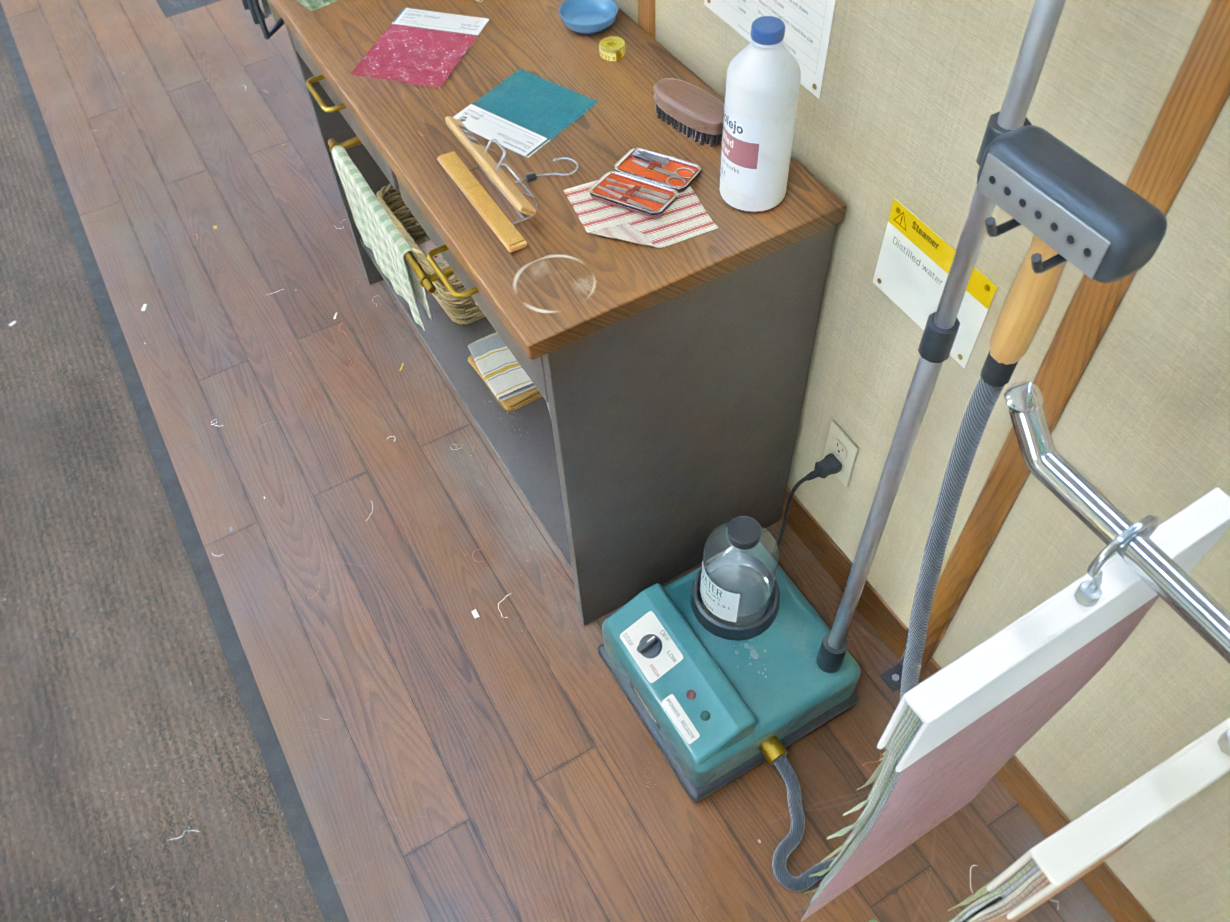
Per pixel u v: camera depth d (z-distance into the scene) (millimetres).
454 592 1936
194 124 2911
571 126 1468
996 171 731
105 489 2113
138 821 1685
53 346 2377
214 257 2553
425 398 2237
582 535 1630
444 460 2130
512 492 2073
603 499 1582
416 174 1414
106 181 2765
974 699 370
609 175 1382
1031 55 743
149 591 1958
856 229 1361
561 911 1580
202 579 1970
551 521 1846
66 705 1818
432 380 2269
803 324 1520
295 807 1693
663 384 1438
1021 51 749
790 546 1969
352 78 1568
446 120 1379
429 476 2106
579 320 1227
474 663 1844
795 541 1976
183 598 1945
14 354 2366
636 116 1477
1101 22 888
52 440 2200
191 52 3151
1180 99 846
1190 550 401
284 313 2419
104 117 2954
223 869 1633
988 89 1041
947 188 1164
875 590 1791
